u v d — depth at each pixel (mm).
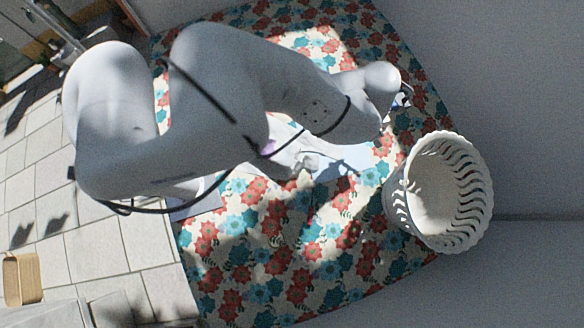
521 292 268
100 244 1292
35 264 1171
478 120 620
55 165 1452
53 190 1395
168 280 1251
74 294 1169
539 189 434
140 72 173
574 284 201
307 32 853
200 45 142
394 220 562
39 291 1123
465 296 362
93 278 1218
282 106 233
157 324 1159
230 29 162
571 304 178
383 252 633
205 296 596
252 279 615
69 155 1477
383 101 350
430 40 701
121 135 144
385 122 452
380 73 326
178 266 1280
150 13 751
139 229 1335
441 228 532
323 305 592
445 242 437
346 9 902
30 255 1163
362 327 442
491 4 404
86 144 129
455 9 527
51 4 1095
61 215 1336
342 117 259
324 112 257
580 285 191
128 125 151
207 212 666
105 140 134
